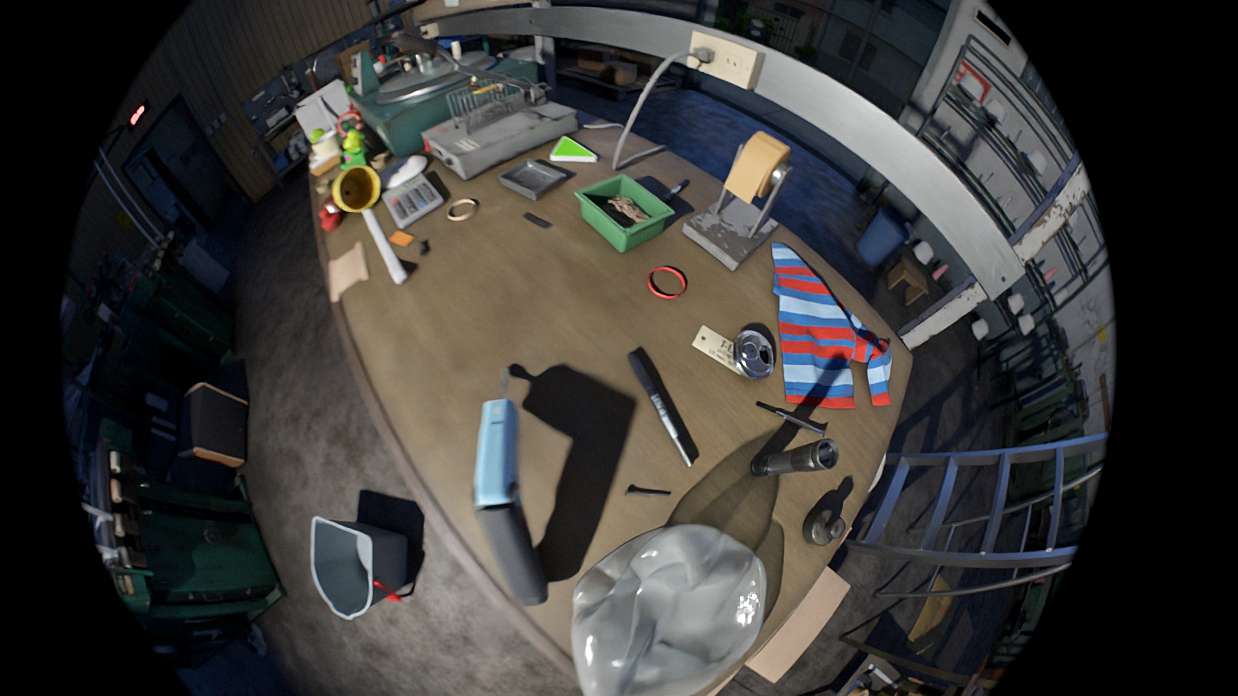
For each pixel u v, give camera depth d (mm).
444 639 744
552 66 672
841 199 1851
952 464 516
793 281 411
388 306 407
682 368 366
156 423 632
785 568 257
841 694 368
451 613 800
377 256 453
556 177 518
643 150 578
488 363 369
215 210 2284
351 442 1064
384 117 485
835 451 200
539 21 506
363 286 426
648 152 564
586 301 406
